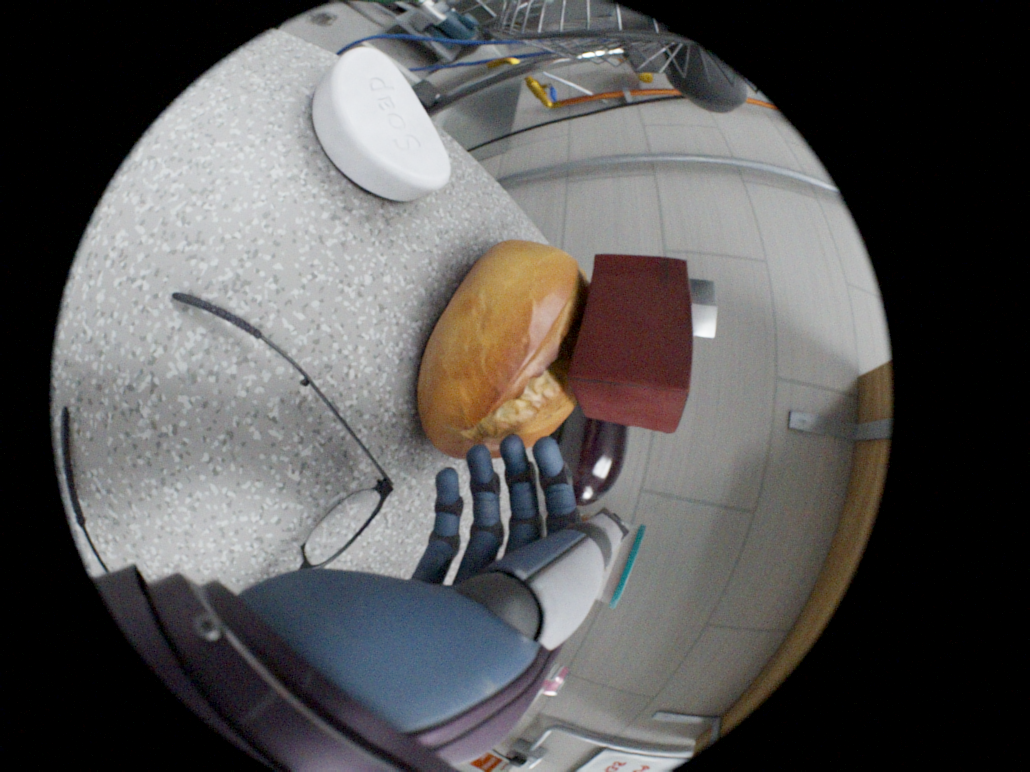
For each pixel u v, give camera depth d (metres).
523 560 0.056
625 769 0.195
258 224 0.084
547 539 0.067
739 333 0.331
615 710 0.309
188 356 0.074
